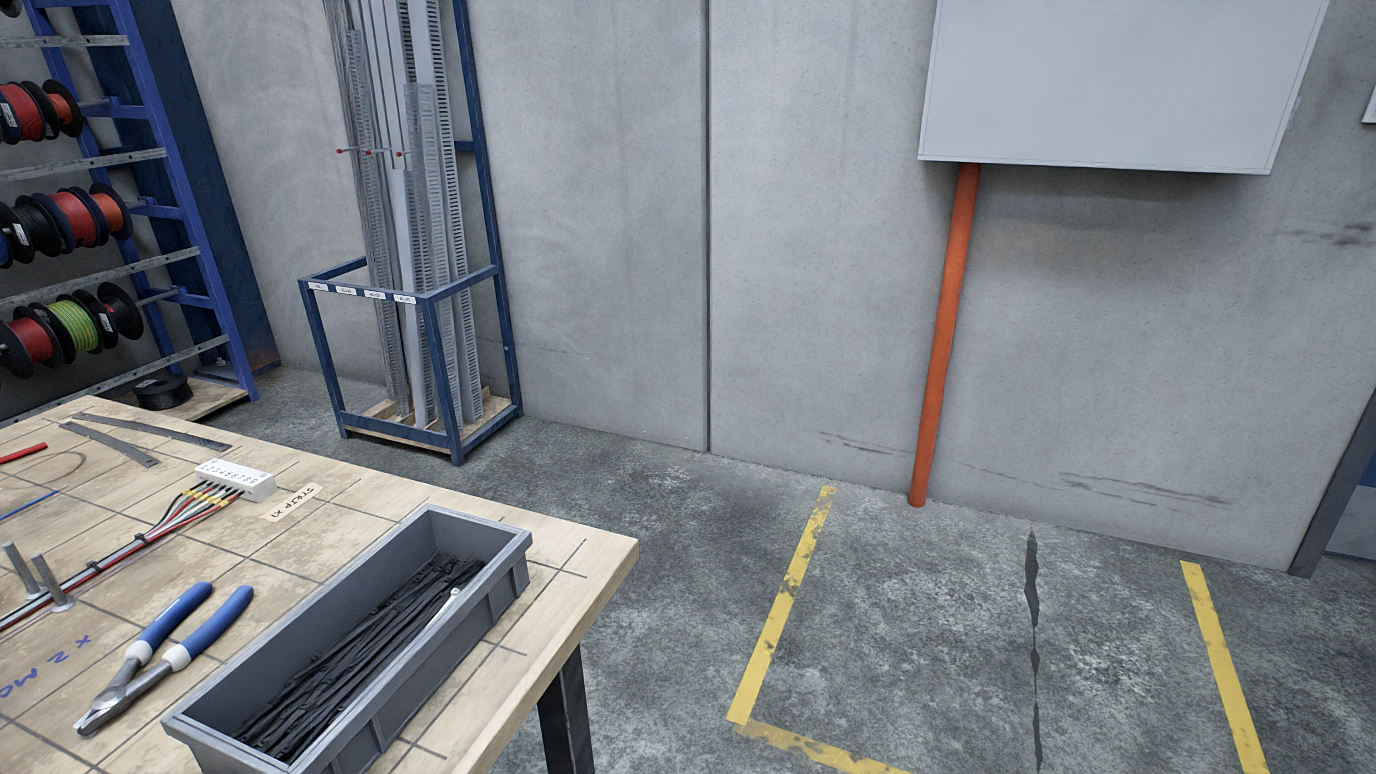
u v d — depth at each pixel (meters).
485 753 0.510
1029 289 1.856
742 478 2.354
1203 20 1.388
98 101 2.453
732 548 2.038
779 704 1.565
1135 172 1.655
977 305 1.925
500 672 0.569
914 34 1.710
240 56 2.559
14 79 2.436
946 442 2.131
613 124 2.111
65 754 0.510
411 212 2.282
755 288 2.159
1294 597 1.824
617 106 2.082
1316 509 1.813
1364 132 1.471
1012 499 2.127
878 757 1.447
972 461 2.125
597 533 0.724
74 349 2.421
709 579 1.924
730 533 2.098
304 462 0.855
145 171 2.845
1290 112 1.397
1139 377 1.843
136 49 2.322
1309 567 1.869
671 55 1.957
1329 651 1.667
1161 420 1.867
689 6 1.884
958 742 1.473
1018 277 1.853
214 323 3.162
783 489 2.293
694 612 1.816
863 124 1.841
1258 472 1.829
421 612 0.605
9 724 0.534
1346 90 1.454
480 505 0.771
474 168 2.372
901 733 1.495
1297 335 1.669
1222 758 1.431
